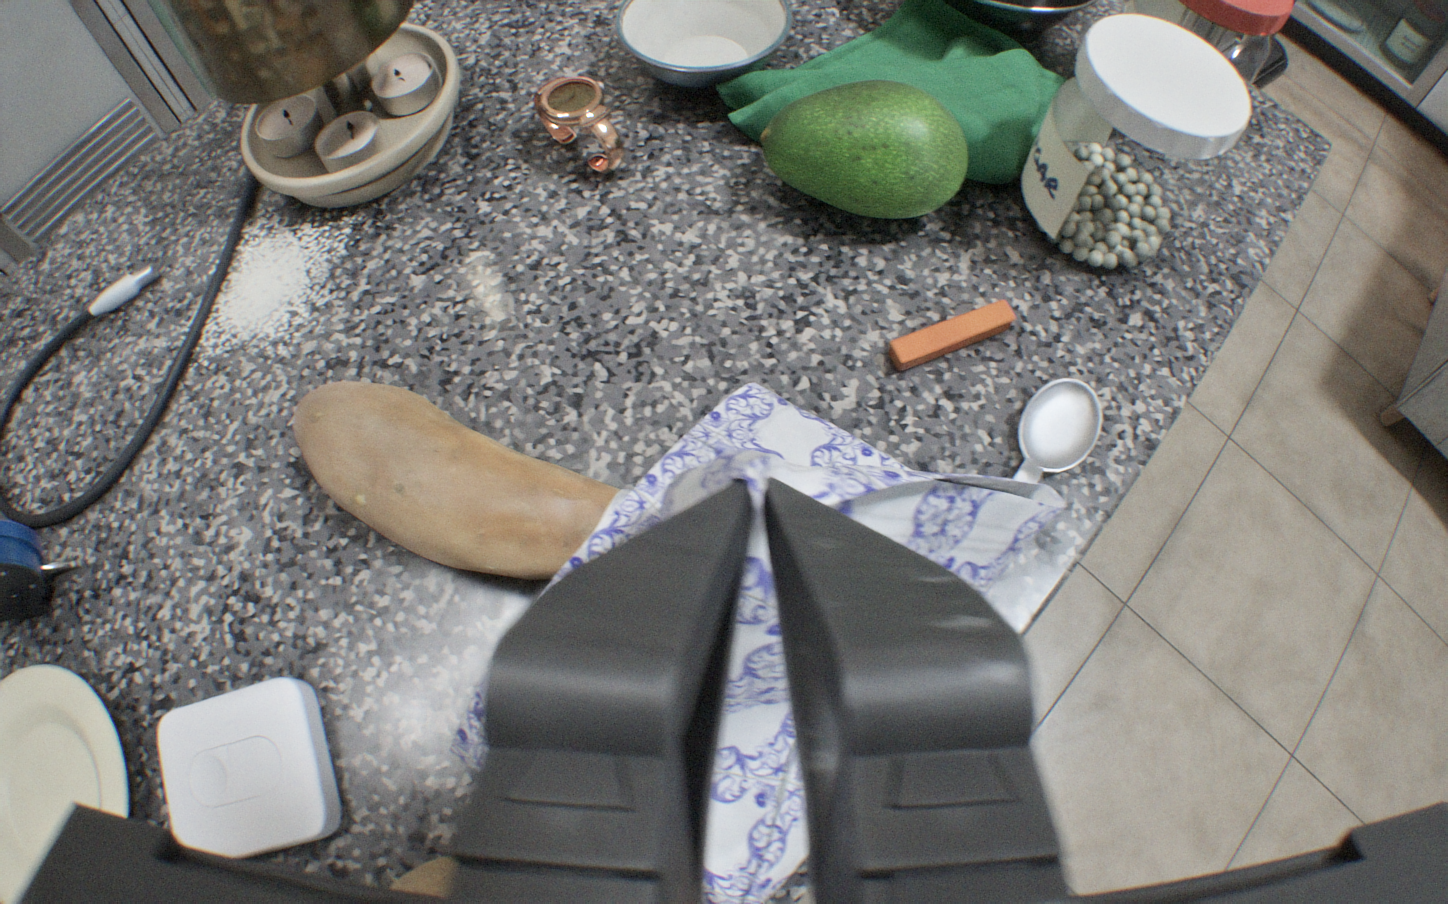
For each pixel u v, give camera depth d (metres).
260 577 0.302
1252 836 0.955
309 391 0.340
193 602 0.296
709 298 0.361
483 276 0.367
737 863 0.216
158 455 0.325
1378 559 1.134
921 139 0.323
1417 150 1.595
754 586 0.156
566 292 0.362
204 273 0.371
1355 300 1.368
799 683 0.110
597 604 0.083
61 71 0.965
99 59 1.013
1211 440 1.229
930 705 0.069
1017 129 0.369
